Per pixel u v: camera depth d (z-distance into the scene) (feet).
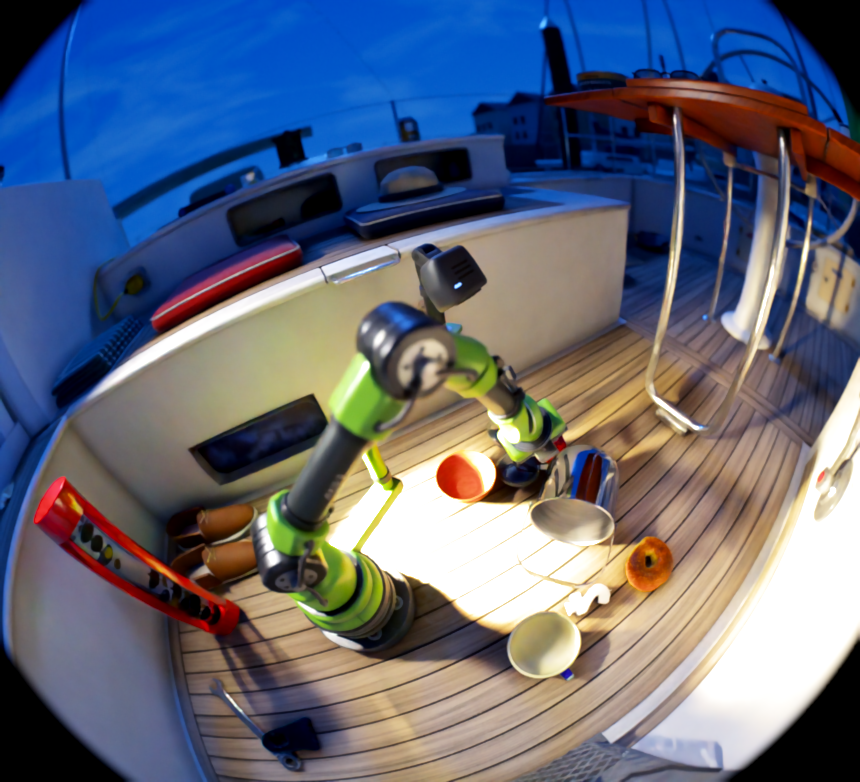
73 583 0.687
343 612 1.049
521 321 2.672
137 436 1.632
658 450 1.929
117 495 1.581
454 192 2.529
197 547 1.665
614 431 2.175
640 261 4.649
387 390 0.747
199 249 2.855
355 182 3.294
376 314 0.799
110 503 1.454
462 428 2.531
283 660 1.217
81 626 0.529
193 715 0.719
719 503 1.420
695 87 0.667
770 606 0.515
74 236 1.731
